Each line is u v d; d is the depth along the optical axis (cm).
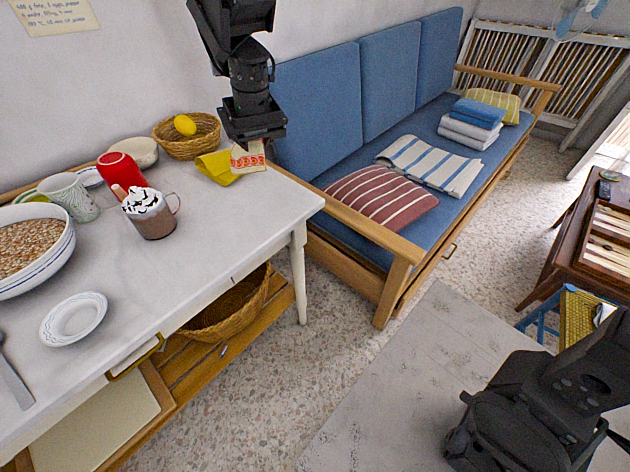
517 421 23.1
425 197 118.0
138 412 85.3
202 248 63.0
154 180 80.9
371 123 157.4
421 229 118.7
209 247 63.2
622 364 16.7
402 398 39.3
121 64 79.4
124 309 52.8
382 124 166.5
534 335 128.6
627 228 117.2
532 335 128.6
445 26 179.3
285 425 105.2
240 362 120.8
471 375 41.4
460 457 31.0
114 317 51.7
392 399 39.2
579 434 20.2
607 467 34.4
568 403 21.4
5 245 56.5
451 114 164.8
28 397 42.6
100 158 67.6
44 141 75.5
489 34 230.0
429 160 152.9
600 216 122.2
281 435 103.1
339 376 116.8
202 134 98.3
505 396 24.3
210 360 97.9
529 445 23.3
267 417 107.0
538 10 213.4
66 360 46.5
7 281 47.4
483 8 233.8
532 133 256.7
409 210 113.3
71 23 68.4
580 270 103.6
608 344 16.9
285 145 118.4
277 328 131.2
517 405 22.6
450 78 212.6
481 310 48.5
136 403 86.9
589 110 211.8
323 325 132.1
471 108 157.3
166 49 85.6
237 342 102.2
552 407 21.4
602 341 17.2
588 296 92.6
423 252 88.4
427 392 39.8
